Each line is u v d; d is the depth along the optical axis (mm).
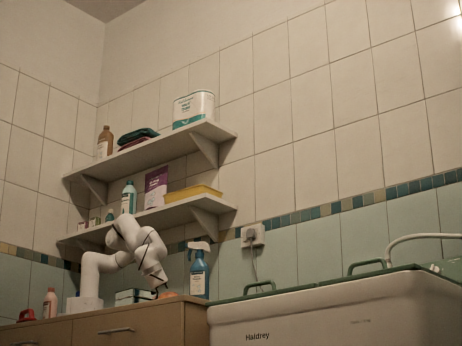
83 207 3686
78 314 2696
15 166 3396
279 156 2962
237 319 2190
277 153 2974
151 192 3250
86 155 3789
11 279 3217
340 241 2646
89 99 3918
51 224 3488
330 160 2785
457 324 1988
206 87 3386
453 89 2509
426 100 2573
